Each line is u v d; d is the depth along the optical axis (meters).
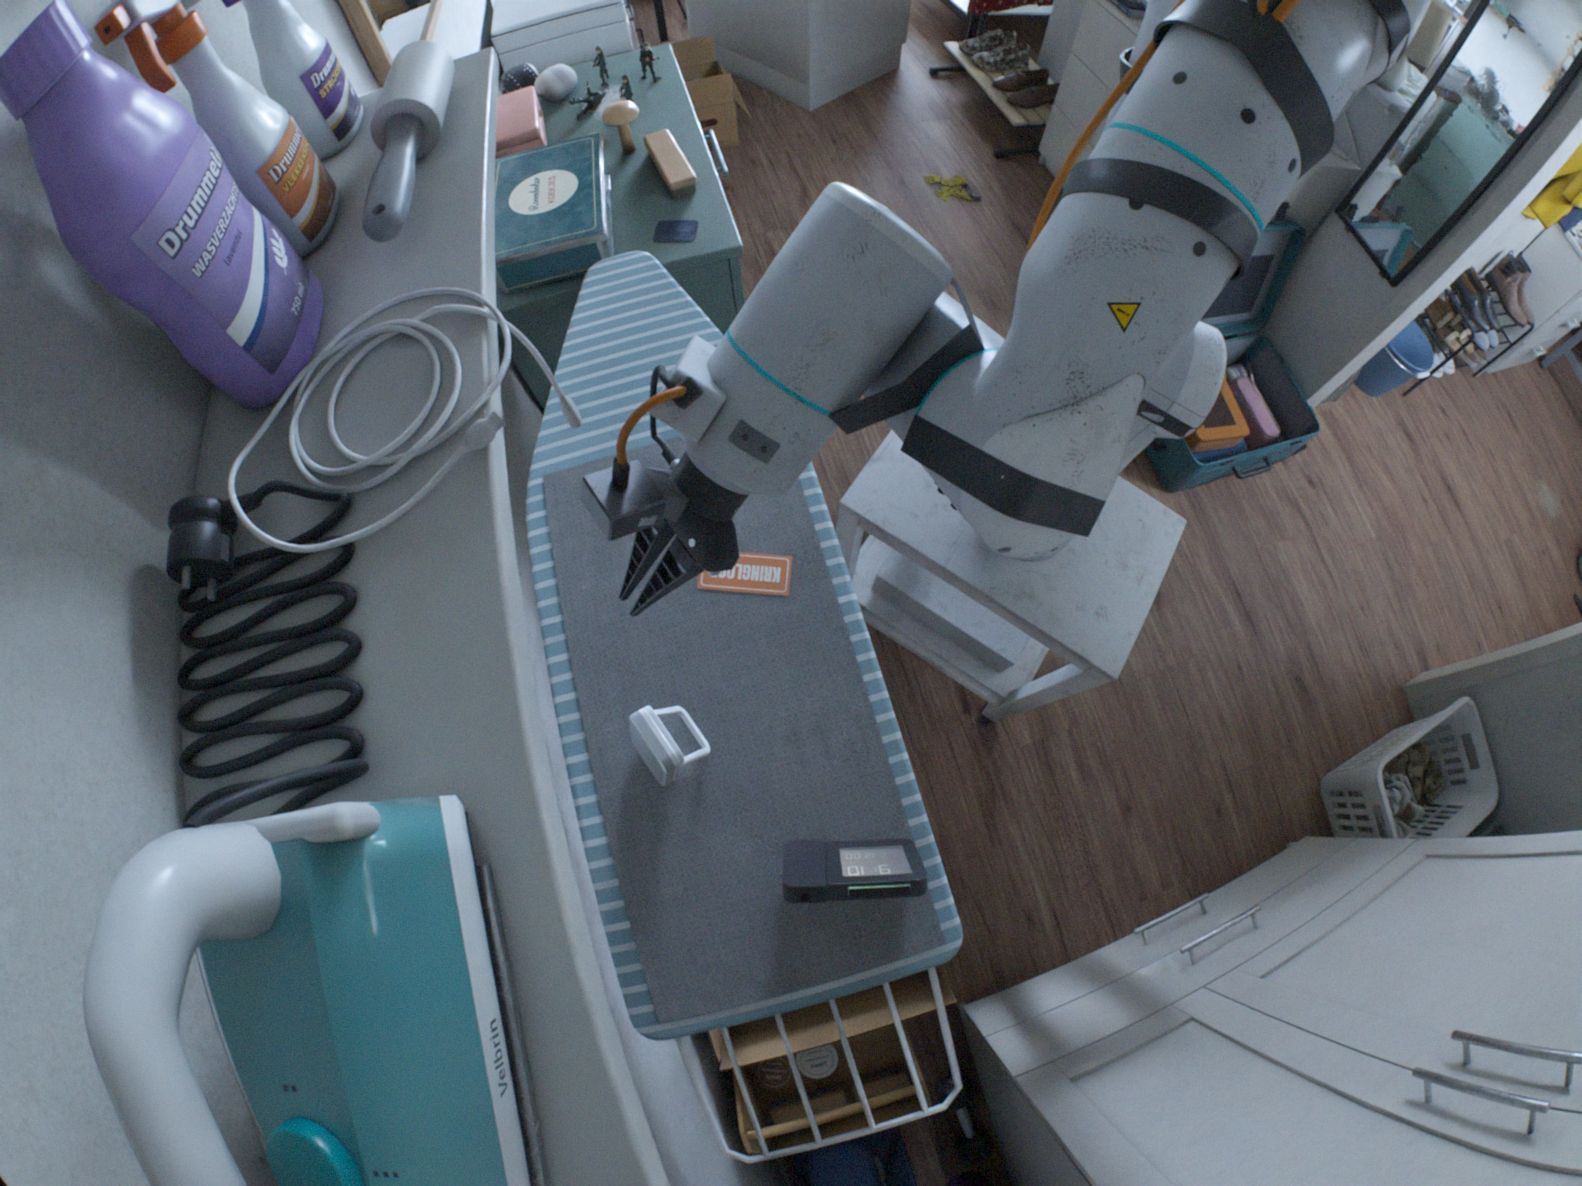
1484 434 1.795
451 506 0.273
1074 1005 1.005
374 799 0.229
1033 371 0.315
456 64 0.413
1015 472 0.320
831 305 0.344
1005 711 1.284
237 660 0.247
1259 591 1.574
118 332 0.223
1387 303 1.242
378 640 0.252
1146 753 1.436
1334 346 1.475
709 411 0.377
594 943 0.695
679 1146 0.663
